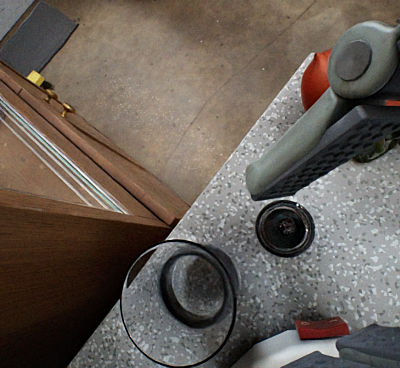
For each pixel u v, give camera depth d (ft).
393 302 0.575
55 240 0.697
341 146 0.214
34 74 3.684
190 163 3.945
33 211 0.571
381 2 3.846
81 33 4.974
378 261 0.597
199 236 0.695
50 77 4.904
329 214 0.640
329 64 0.194
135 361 0.663
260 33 4.158
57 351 1.211
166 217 1.456
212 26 4.376
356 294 0.593
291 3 4.156
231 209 0.693
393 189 0.622
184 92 4.222
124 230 1.004
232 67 4.135
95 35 4.886
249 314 0.631
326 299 0.604
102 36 4.844
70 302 1.004
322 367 0.220
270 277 0.638
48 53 5.016
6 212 0.515
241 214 0.684
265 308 0.626
